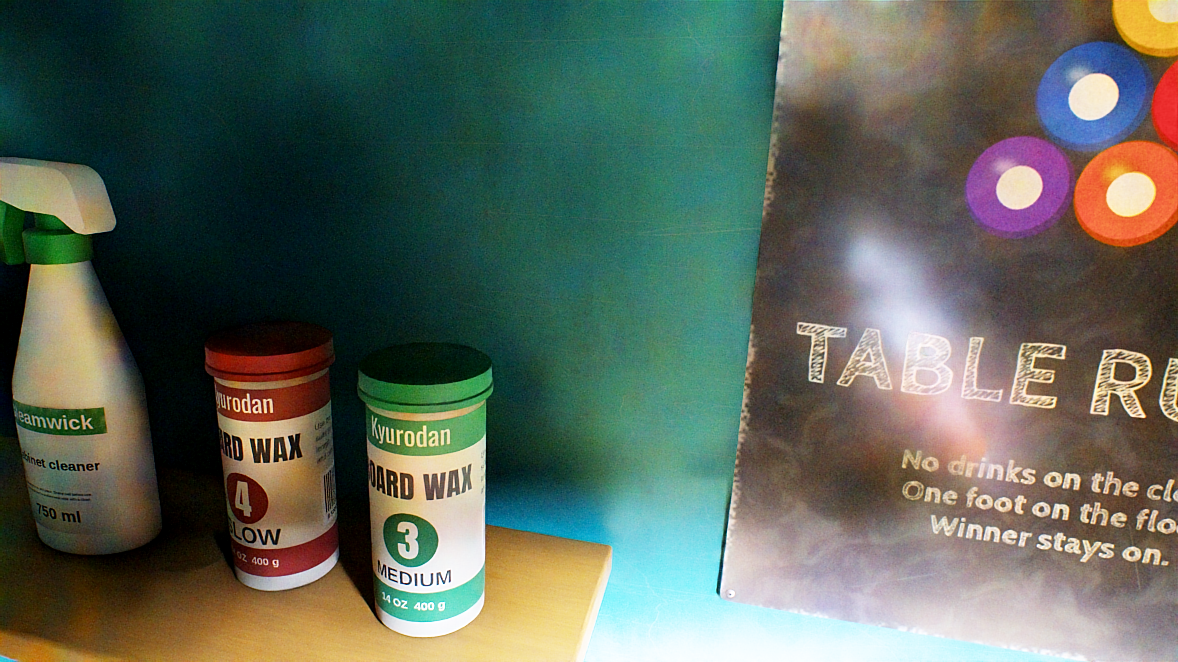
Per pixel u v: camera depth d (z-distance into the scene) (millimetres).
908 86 389
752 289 441
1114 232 381
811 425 449
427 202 481
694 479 482
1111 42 361
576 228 460
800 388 445
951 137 390
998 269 400
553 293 474
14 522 494
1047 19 365
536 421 500
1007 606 446
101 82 522
